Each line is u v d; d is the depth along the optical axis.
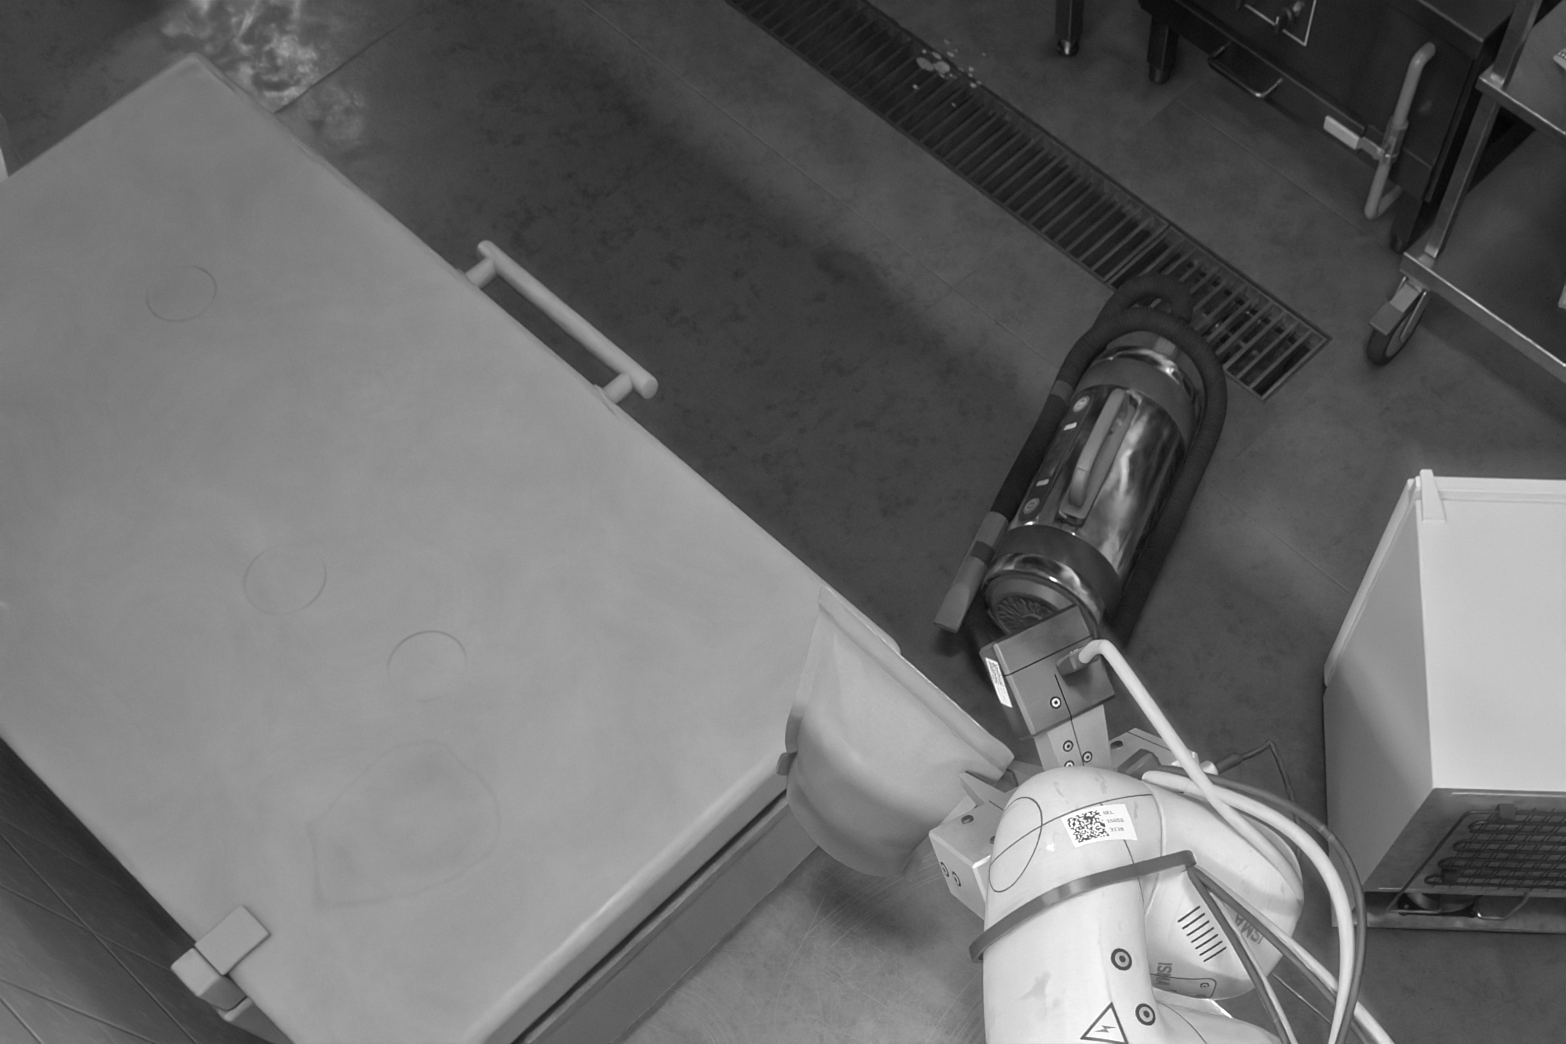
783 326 2.270
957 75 2.424
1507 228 2.091
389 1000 1.045
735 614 1.139
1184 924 0.481
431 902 1.068
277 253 1.243
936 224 2.330
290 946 1.058
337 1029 1.039
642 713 1.114
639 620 1.138
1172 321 2.005
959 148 2.378
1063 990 0.441
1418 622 1.584
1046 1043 0.441
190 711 1.114
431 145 2.377
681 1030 1.039
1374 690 1.769
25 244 1.246
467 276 1.255
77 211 1.256
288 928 1.062
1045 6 2.467
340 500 1.170
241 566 1.152
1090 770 0.483
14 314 1.224
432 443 1.186
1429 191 2.155
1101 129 2.388
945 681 2.086
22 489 1.173
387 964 1.054
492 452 1.184
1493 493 1.615
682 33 2.448
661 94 2.409
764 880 1.252
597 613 1.139
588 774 1.098
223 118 1.287
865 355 2.254
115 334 1.218
